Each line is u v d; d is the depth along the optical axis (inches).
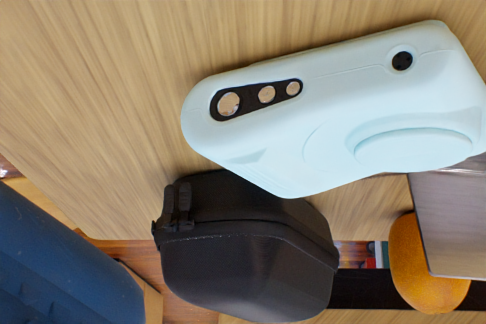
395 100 9.92
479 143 11.54
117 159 16.12
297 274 17.03
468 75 10.02
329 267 18.92
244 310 17.01
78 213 20.60
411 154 10.90
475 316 44.92
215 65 11.65
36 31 10.72
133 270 189.26
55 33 10.76
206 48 11.11
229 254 15.62
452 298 18.75
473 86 10.27
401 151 10.83
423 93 9.73
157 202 19.45
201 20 10.32
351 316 45.77
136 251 167.39
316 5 9.91
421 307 19.04
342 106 10.22
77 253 3.38
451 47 9.66
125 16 10.25
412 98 9.83
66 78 12.20
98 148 15.45
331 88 10.32
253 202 15.79
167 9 10.05
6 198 3.22
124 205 19.77
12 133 14.68
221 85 11.35
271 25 10.43
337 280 48.66
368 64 10.14
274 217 15.71
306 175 12.02
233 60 11.48
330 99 10.28
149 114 13.63
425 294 18.74
